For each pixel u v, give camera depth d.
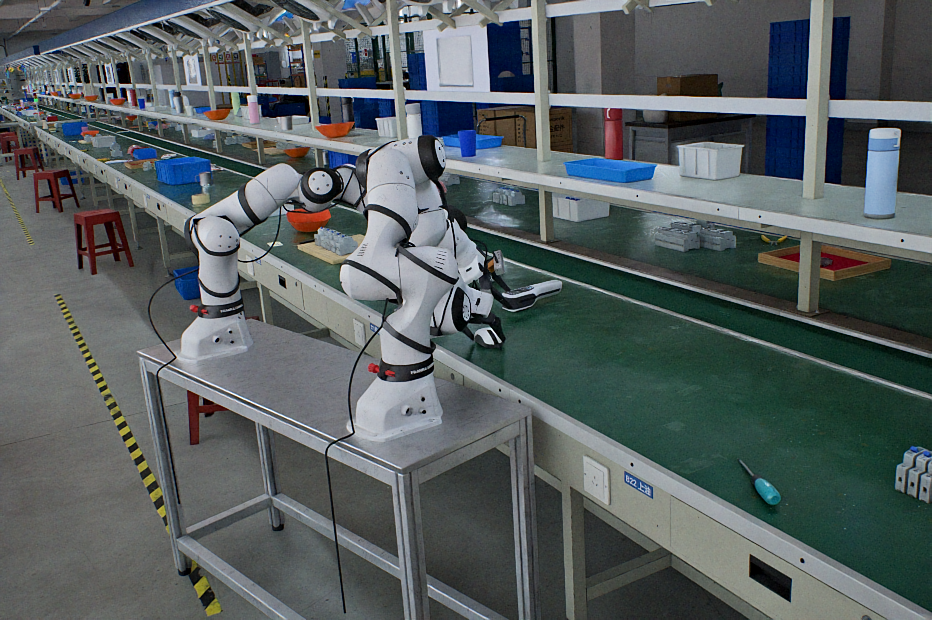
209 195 5.360
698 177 2.914
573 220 4.085
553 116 9.950
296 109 17.917
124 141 10.262
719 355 2.291
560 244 3.594
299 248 3.878
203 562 2.667
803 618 1.470
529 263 3.371
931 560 1.372
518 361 2.346
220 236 2.415
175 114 8.749
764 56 14.439
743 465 1.694
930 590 1.301
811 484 1.622
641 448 1.807
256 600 2.455
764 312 2.610
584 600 2.346
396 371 1.951
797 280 2.911
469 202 4.764
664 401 2.029
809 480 1.636
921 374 2.084
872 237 2.059
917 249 1.965
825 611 1.424
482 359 2.379
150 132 11.390
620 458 1.808
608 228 3.889
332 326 3.300
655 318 2.623
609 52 10.134
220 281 2.514
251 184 2.540
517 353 2.407
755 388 2.068
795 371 2.152
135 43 9.127
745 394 2.038
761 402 1.989
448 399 2.115
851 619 1.380
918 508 1.519
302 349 2.547
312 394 2.204
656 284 2.976
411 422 1.965
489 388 2.252
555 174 3.205
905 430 1.808
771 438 1.813
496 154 3.896
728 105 2.696
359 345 3.085
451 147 4.283
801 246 2.508
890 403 1.939
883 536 1.444
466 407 2.061
